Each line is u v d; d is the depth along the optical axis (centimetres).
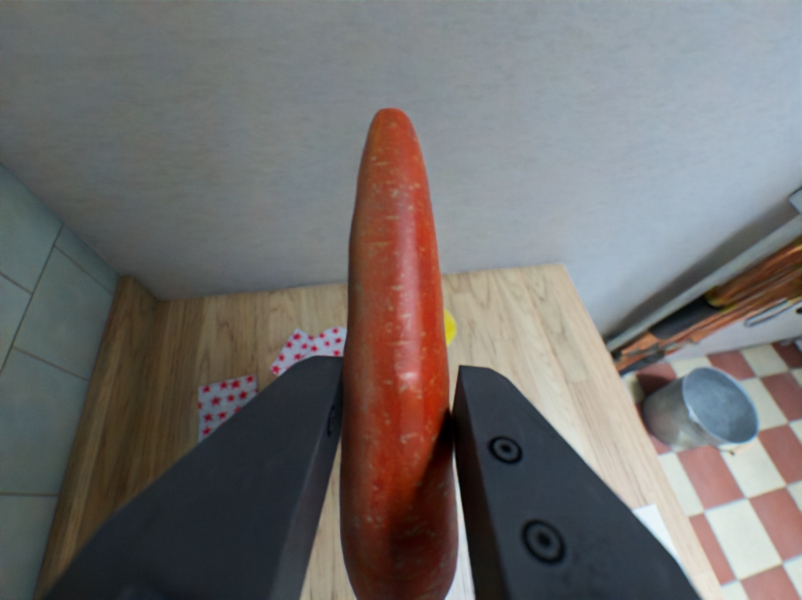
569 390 44.7
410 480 9.2
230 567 5.5
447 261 51.1
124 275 39.7
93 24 20.8
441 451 9.9
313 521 7.9
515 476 7.5
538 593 5.5
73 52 21.7
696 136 38.3
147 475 34.7
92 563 5.3
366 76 26.6
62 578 5.1
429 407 9.6
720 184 46.9
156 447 36.1
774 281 70.2
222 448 7.6
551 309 51.1
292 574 6.3
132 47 22.2
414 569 9.3
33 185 28.9
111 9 20.3
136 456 35.5
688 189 46.6
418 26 24.3
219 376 40.7
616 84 31.0
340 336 44.8
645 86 31.7
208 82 24.9
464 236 46.7
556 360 46.8
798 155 44.5
